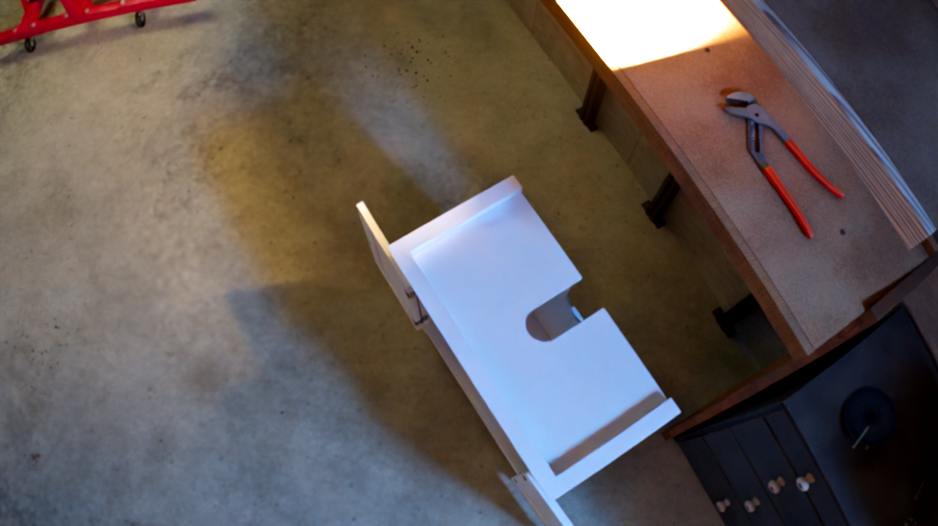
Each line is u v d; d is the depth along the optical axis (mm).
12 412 1927
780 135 1112
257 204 2174
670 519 1836
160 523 1826
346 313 2050
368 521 1842
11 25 2495
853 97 710
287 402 1957
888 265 1040
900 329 1214
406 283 1549
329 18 2432
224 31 2422
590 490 1870
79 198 2189
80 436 1909
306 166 2219
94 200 2185
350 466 1895
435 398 1963
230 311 2051
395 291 1920
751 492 1495
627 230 2140
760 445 1350
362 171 2212
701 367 1988
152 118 2294
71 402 1945
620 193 2184
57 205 2181
